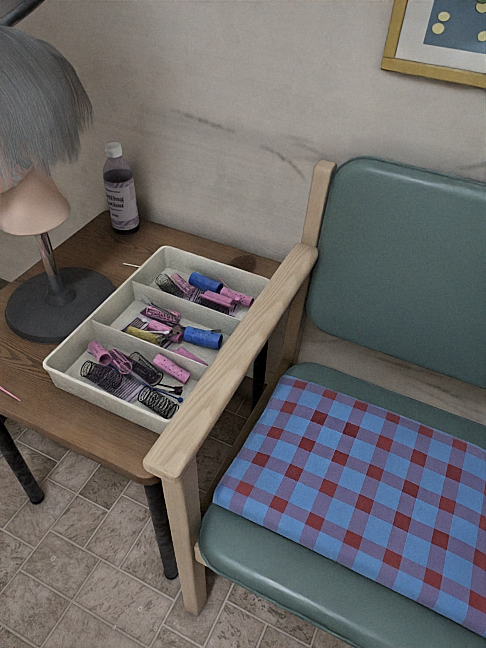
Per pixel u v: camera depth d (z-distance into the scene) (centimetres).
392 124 81.0
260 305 80.8
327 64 79.5
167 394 80.2
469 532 75.3
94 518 123.0
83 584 112.2
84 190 123.8
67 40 98.1
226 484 79.7
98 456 73.3
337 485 79.8
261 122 91.0
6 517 122.5
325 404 91.3
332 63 79.1
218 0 80.7
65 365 83.4
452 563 71.7
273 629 107.1
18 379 82.9
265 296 82.4
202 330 87.8
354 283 90.3
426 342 90.4
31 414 78.1
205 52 87.2
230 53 85.4
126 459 73.0
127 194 105.6
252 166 97.8
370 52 75.7
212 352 88.2
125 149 109.4
